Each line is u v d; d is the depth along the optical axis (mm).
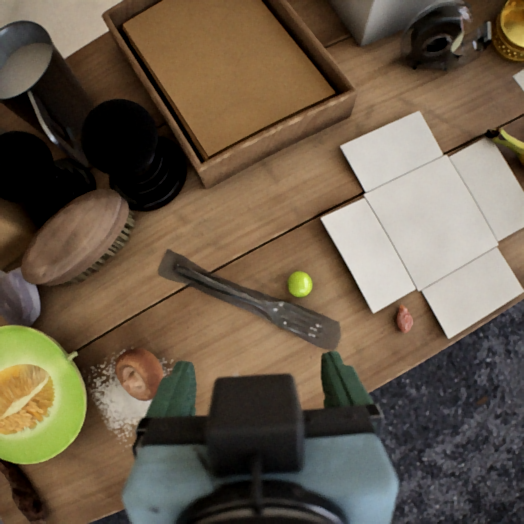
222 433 111
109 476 410
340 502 109
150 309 405
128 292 408
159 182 374
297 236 388
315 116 347
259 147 360
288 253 389
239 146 345
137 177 360
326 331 384
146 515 115
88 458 413
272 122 358
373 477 109
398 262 373
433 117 370
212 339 397
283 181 390
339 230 374
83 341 414
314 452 125
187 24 369
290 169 389
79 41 488
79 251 348
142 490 114
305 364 387
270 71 358
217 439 111
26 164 303
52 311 419
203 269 399
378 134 368
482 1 363
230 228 396
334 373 199
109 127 280
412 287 372
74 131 408
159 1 380
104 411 411
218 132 364
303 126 357
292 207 389
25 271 357
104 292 411
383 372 377
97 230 346
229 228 396
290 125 343
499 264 357
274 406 118
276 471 116
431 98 370
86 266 374
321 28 385
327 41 384
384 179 375
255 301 381
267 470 115
